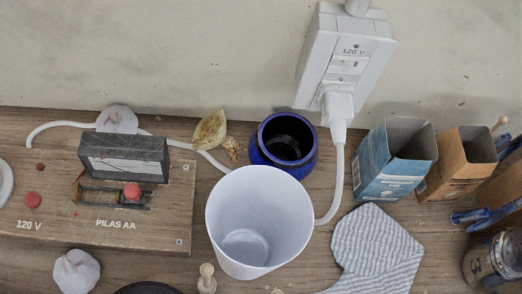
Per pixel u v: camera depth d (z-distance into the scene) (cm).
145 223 46.0
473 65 43.5
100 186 47.3
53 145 51.3
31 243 45.2
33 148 48.5
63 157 48.4
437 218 52.2
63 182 47.0
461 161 43.7
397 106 51.5
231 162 52.9
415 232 51.4
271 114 53.9
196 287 45.4
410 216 51.9
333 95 39.4
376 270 47.0
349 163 54.5
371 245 48.5
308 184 52.6
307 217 36.3
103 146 42.6
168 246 45.1
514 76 44.7
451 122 54.6
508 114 52.2
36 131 51.1
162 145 43.3
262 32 40.5
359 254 48.1
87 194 46.7
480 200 52.8
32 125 52.2
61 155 48.5
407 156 50.9
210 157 52.2
